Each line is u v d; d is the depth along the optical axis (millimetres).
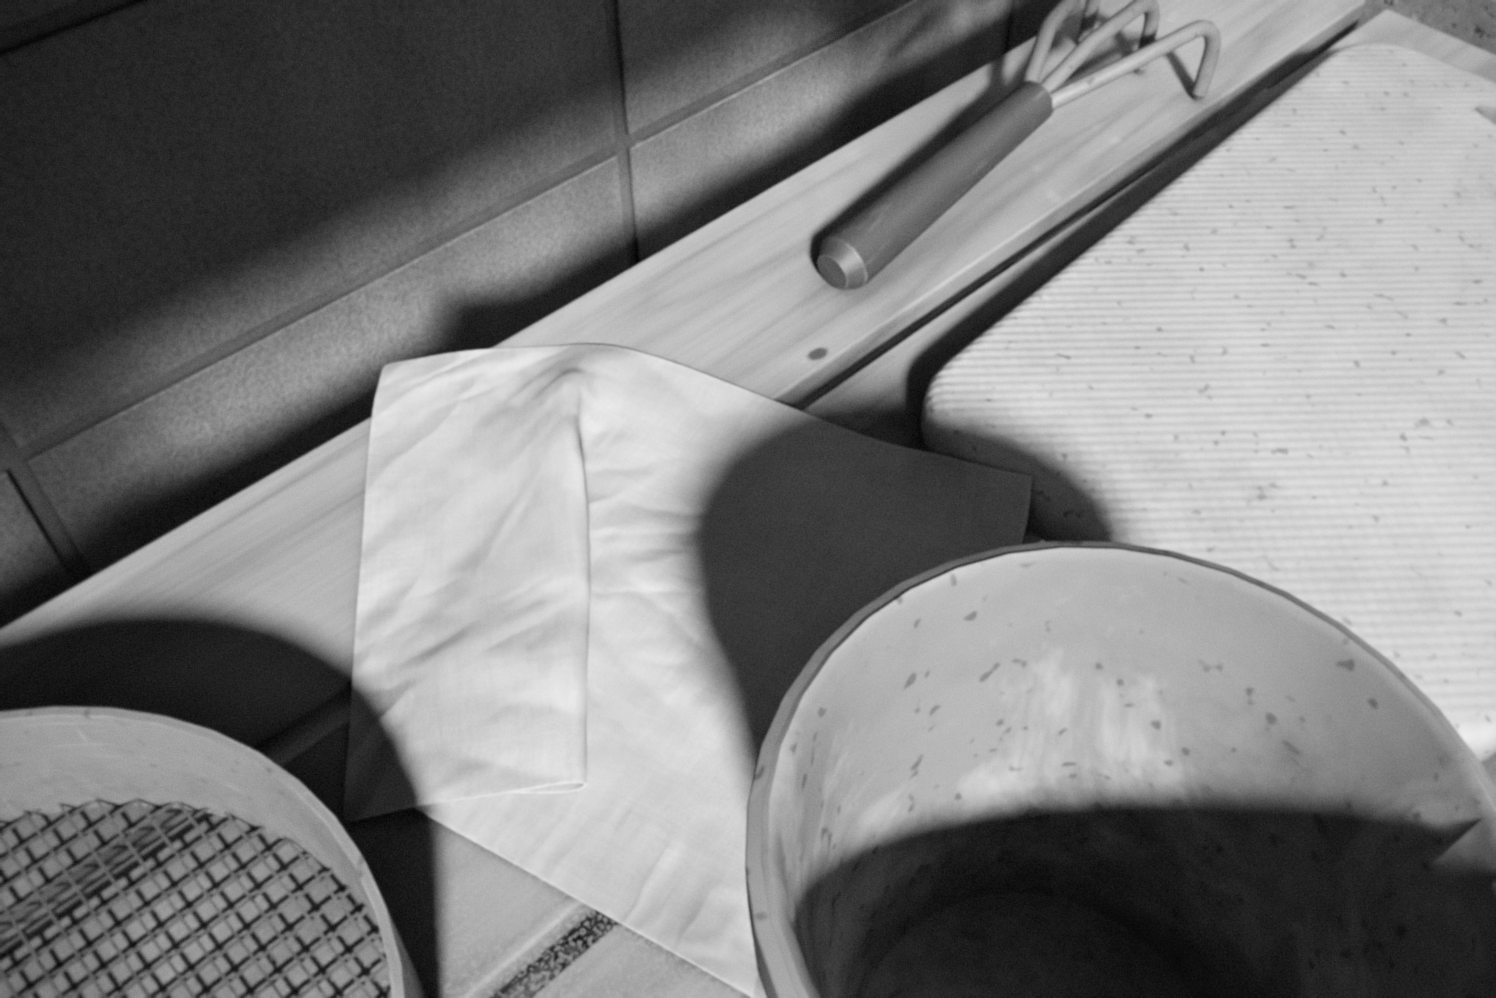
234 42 654
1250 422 544
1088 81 682
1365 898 339
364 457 564
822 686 320
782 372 600
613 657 497
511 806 458
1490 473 528
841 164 702
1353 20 820
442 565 523
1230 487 521
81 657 497
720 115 931
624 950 428
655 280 640
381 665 492
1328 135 675
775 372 600
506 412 576
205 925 432
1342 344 575
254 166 699
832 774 341
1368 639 476
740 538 535
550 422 552
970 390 554
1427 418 547
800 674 324
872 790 367
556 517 523
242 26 653
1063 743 391
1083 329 579
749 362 604
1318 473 527
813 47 967
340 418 838
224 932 430
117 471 743
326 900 438
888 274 645
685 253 653
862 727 348
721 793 462
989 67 763
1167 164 705
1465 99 698
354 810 455
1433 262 612
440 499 546
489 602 504
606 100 848
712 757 471
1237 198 641
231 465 797
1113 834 410
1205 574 343
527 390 582
